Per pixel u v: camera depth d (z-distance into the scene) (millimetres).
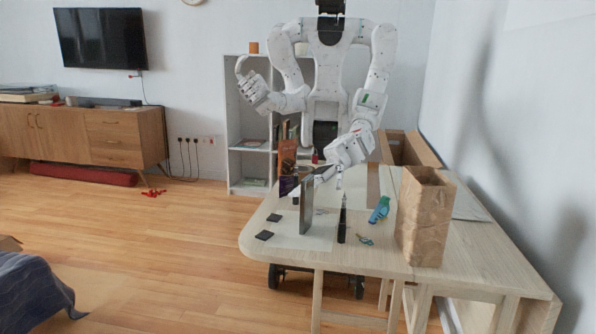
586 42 733
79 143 2933
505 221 1042
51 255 1976
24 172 3304
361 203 1060
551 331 698
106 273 1831
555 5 868
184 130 3176
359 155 1039
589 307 653
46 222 2354
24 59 3267
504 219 1050
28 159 3546
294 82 1489
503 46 1175
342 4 1265
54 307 1353
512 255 799
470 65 1520
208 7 2765
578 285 690
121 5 2903
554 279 771
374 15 2544
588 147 698
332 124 1500
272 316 1565
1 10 3144
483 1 1421
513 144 1035
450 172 1373
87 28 2929
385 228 911
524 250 914
